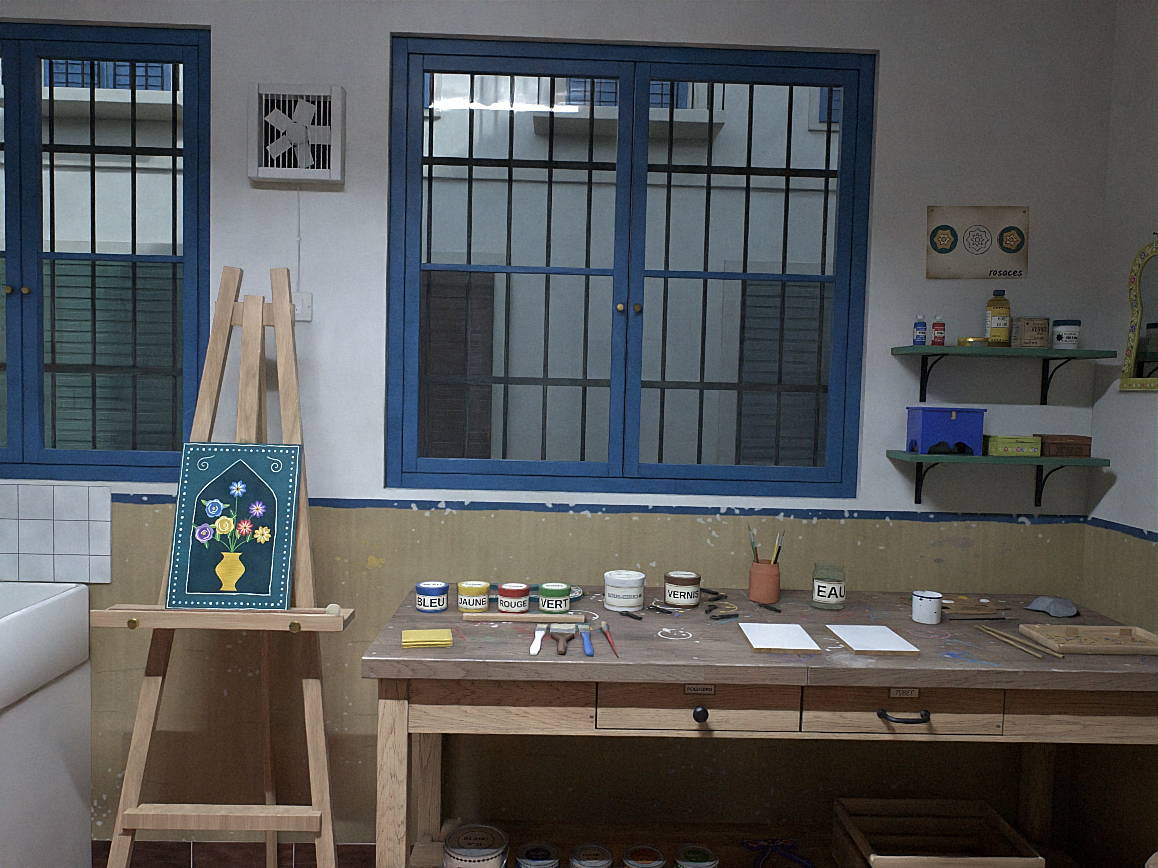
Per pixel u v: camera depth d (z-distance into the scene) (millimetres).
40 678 2225
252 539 2128
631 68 2462
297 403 2207
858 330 2520
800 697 1911
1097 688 1841
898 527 2524
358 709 2515
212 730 2508
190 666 2496
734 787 2556
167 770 2511
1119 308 2409
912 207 2474
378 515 2485
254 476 2157
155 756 2508
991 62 2456
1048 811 2483
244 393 2203
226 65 2404
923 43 2448
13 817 2143
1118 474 2396
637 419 2518
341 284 2446
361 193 2433
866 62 2477
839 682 1826
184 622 2035
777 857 2339
